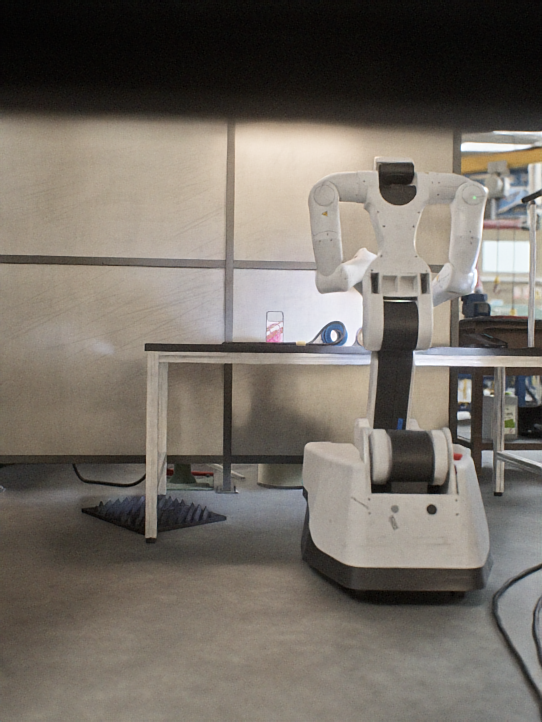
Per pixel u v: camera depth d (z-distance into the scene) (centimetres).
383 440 199.7
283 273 354.2
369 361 262.5
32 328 344.7
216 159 351.3
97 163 346.8
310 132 37.6
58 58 33.2
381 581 190.1
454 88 34.7
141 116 35.4
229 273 350.2
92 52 33.3
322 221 223.1
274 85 34.0
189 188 350.3
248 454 353.3
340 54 34.2
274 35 34.0
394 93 34.4
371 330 216.6
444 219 360.4
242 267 350.8
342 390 356.8
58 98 33.2
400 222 223.3
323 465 217.2
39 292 344.9
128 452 348.6
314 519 214.2
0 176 343.2
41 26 33.1
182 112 34.8
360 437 210.7
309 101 34.1
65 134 345.5
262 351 257.5
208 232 351.2
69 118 35.9
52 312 345.4
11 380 344.1
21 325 344.3
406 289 225.5
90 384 347.0
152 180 348.9
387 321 216.5
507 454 338.9
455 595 198.6
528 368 418.9
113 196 347.5
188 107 34.0
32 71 33.1
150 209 348.9
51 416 345.7
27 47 33.1
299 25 34.1
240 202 352.3
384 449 198.2
